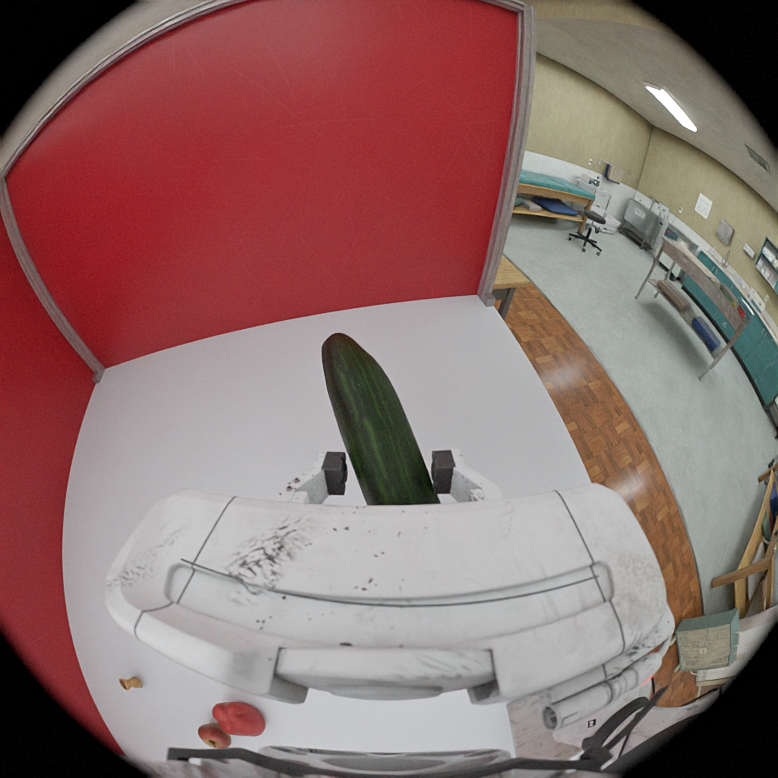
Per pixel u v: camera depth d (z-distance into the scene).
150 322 0.585
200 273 0.535
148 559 0.060
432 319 0.706
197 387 0.588
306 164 0.415
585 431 1.404
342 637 0.053
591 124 2.162
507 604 0.059
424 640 0.052
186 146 0.302
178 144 0.290
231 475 0.468
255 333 0.689
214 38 0.128
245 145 0.348
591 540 0.070
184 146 0.300
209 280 0.558
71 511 0.356
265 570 0.069
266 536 0.082
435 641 0.051
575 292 2.241
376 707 0.231
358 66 0.265
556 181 2.729
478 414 0.543
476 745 0.157
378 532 0.085
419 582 0.067
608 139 2.329
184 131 0.274
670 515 1.004
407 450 0.139
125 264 0.434
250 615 0.056
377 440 0.135
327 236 0.555
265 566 0.071
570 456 0.479
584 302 2.154
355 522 0.089
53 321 0.397
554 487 0.446
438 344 0.654
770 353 1.064
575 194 2.623
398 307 0.734
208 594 0.059
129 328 0.570
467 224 0.586
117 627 0.227
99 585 0.273
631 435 1.362
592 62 0.897
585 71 1.253
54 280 0.340
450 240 0.617
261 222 0.489
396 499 0.126
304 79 0.270
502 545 0.076
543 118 2.214
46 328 0.368
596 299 2.203
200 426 0.527
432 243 0.617
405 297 0.739
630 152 2.446
